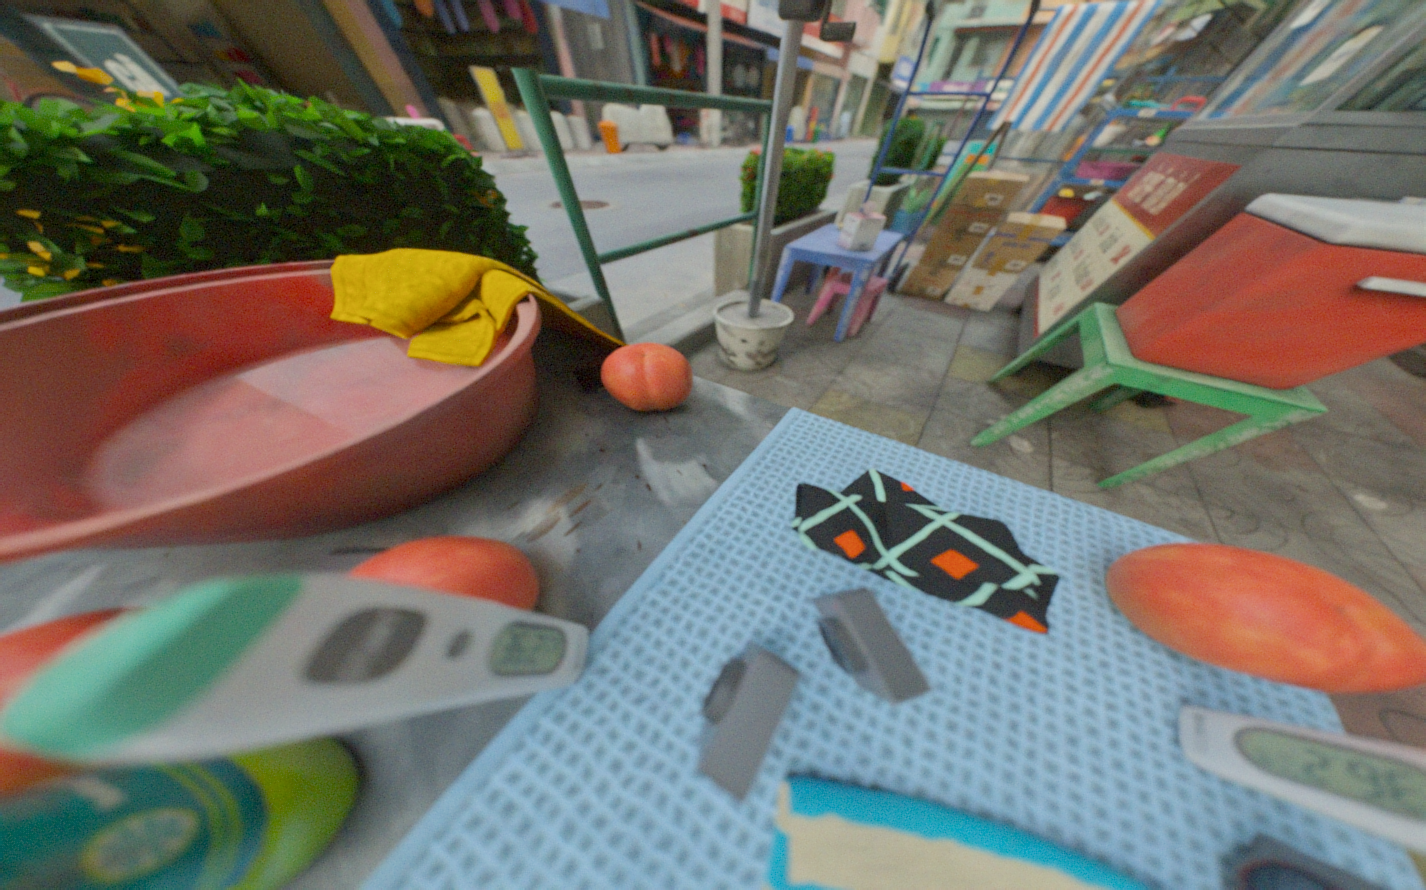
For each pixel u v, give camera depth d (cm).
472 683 10.4
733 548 21.0
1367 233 44.9
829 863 11.1
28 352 20.1
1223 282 59.9
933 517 21.5
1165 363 67.4
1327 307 51.7
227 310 26.0
